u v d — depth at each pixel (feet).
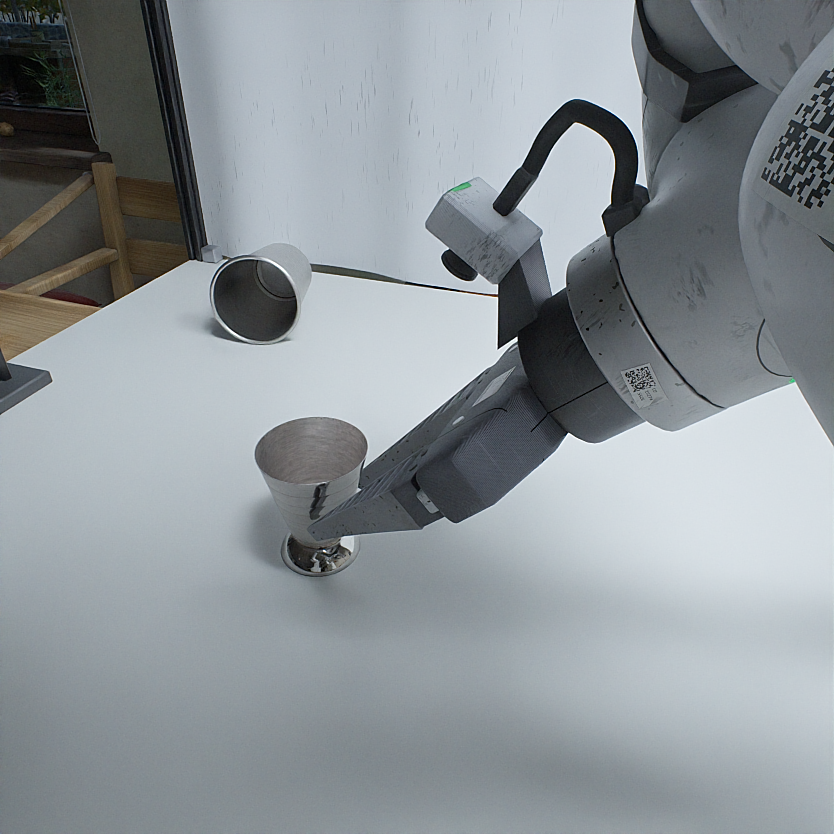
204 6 2.153
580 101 0.685
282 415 1.669
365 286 2.429
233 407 1.697
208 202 2.590
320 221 2.517
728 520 1.361
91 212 4.900
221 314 1.980
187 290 2.362
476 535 1.308
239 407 1.697
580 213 2.169
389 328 2.123
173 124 2.324
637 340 0.652
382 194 2.354
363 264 2.553
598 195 2.128
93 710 0.973
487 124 2.073
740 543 1.303
